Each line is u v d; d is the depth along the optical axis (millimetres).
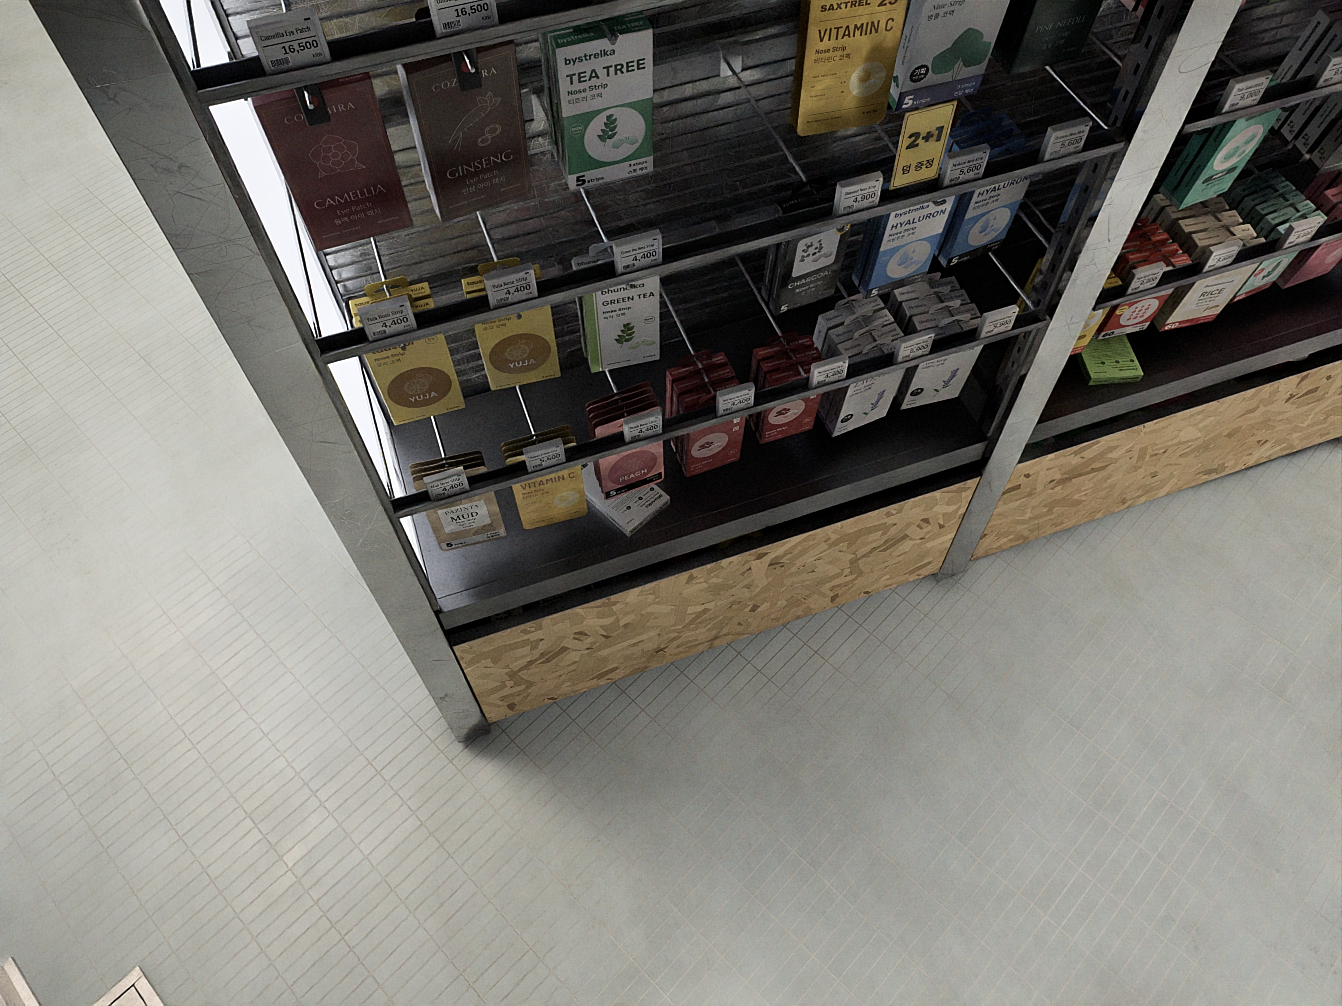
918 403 1478
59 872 1616
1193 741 1686
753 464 1491
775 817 1635
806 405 1380
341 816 1654
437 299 1355
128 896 1593
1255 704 1719
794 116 968
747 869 1590
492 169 903
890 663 1780
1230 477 1981
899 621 1825
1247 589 1842
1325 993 1471
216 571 1922
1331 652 1769
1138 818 1618
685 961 1518
